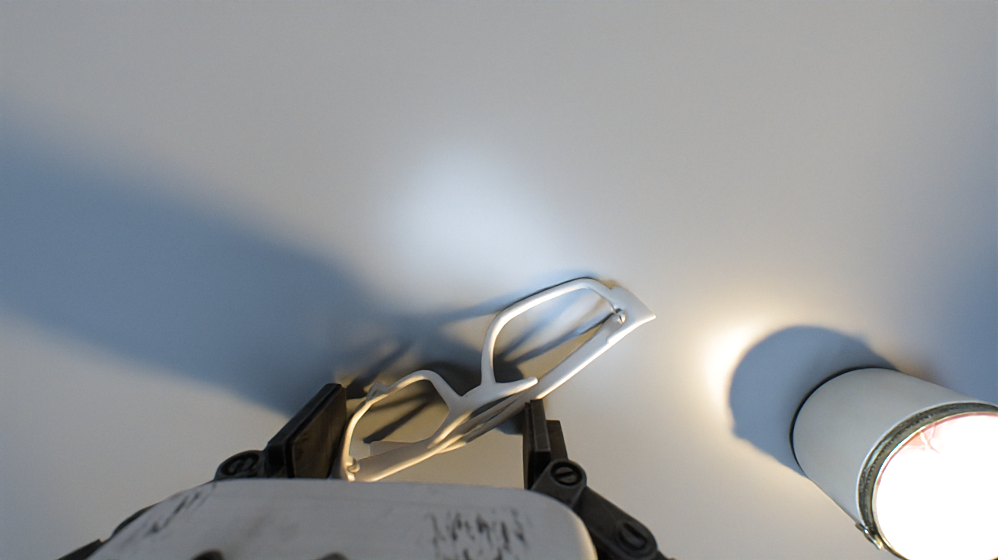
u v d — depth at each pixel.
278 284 0.153
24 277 0.155
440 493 0.079
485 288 0.151
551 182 0.144
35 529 0.174
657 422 0.159
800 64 0.136
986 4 0.132
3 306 0.157
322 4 0.136
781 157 0.141
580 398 0.158
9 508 0.172
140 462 0.167
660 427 0.159
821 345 0.152
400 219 0.148
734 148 0.141
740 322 0.151
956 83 0.136
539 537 0.070
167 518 0.074
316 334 0.156
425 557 0.065
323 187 0.147
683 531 0.166
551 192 0.145
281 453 0.113
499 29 0.136
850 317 0.150
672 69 0.137
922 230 0.144
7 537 0.175
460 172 0.145
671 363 0.154
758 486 0.162
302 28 0.138
